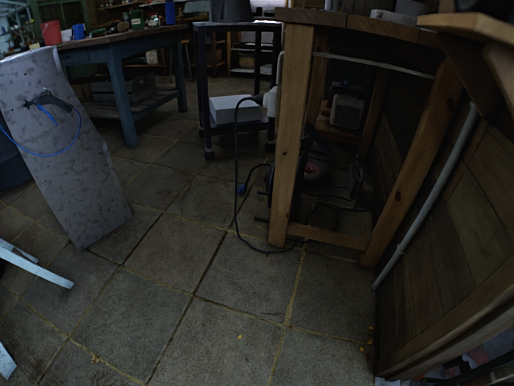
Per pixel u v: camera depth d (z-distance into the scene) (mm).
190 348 709
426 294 522
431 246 566
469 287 369
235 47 3072
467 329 359
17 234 999
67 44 1222
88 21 3422
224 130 1475
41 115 641
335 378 642
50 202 780
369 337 742
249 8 1167
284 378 647
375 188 1308
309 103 1555
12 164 1236
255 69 1613
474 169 433
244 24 1115
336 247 1063
